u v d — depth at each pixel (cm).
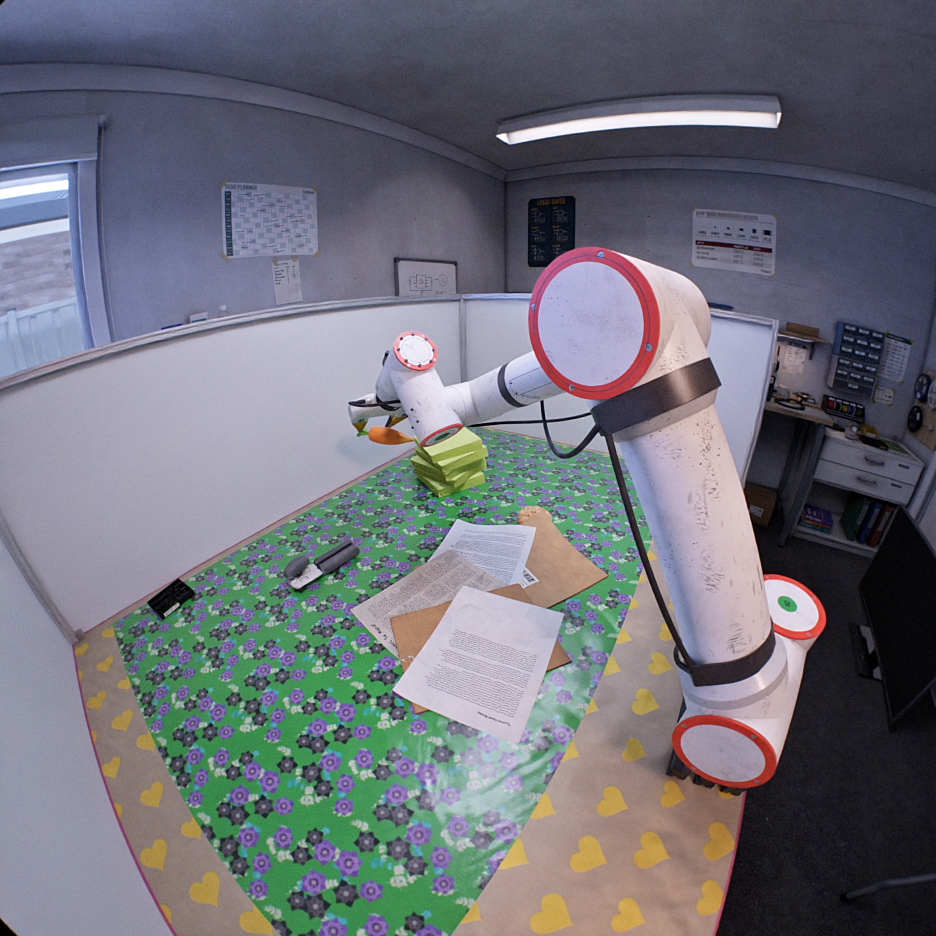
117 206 76.1
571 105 136.7
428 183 198.9
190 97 77.5
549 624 64.8
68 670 37.9
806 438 200.3
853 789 57.4
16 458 36.4
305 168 133.7
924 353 127.2
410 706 50.0
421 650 59.5
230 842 25.9
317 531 93.3
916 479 127.7
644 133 155.9
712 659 25.7
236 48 66.3
